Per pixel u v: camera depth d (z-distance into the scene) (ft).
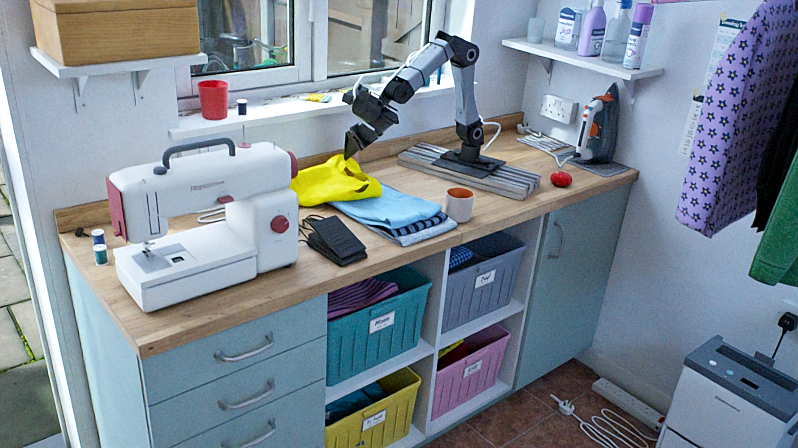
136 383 4.607
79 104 5.216
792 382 6.465
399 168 7.269
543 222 7.008
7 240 11.071
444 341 6.748
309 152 6.889
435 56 6.183
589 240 7.687
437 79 7.739
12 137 5.106
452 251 7.427
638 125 7.584
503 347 7.709
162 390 4.568
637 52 6.868
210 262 4.688
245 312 4.707
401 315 6.224
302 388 5.498
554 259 7.338
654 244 7.803
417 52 6.402
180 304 4.684
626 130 7.721
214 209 6.033
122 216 4.286
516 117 8.781
